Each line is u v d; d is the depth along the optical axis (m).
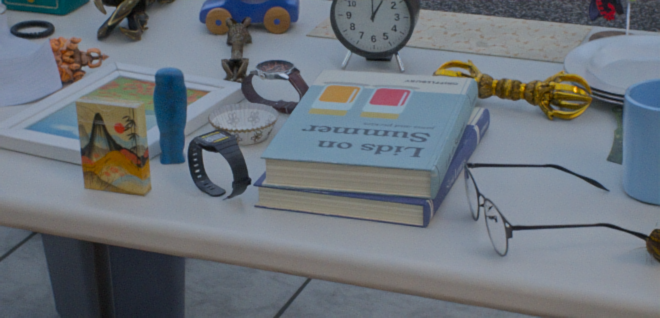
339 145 1.402
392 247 1.327
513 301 1.270
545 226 1.273
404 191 1.365
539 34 1.830
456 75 1.609
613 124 1.569
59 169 1.505
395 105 1.490
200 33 1.878
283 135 1.428
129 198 1.437
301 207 1.397
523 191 1.425
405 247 1.326
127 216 1.404
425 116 1.461
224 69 1.670
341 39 1.729
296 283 2.827
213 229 1.373
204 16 1.873
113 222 1.406
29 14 1.969
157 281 2.541
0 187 1.469
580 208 1.387
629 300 1.233
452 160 1.438
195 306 2.759
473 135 1.499
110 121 1.418
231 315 2.724
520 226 1.266
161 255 2.524
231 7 1.866
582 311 1.249
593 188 1.426
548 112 1.582
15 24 1.904
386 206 1.367
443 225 1.364
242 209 1.407
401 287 1.309
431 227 1.361
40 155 1.533
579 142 1.528
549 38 1.815
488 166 1.392
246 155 1.523
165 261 2.533
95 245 2.207
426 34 1.842
